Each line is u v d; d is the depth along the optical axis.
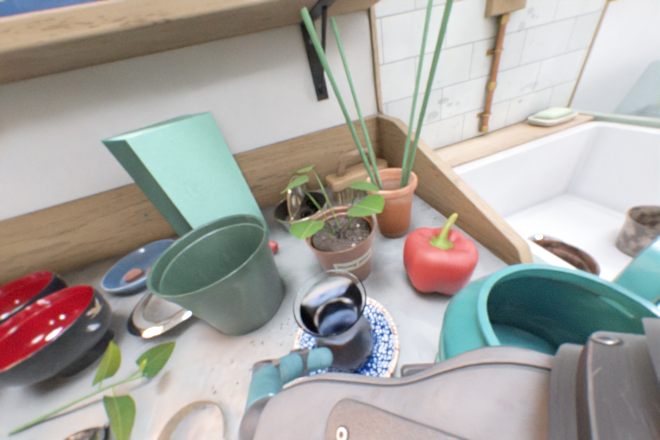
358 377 0.064
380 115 0.502
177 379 0.254
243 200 0.383
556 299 0.172
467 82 0.549
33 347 0.289
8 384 0.233
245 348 0.268
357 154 0.453
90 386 0.267
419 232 0.279
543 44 0.559
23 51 0.213
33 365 0.234
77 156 0.403
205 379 0.249
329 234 0.300
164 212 0.334
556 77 0.622
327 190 0.552
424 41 0.263
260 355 0.258
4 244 0.417
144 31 0.238
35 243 0.432
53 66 0.295
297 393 0.065
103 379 0.244
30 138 0.373
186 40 0.325
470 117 0.604
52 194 0.421
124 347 0.301
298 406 0.062
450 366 0.053
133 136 0.249
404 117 0.546
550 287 0.169
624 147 0.551
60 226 0.430
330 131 0.494
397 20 0.437
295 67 0.434
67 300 0.314
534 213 0.661
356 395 0.057
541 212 0.659
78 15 0.206
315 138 0.492
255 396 0.080
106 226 0.455
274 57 0.416
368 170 0.296
